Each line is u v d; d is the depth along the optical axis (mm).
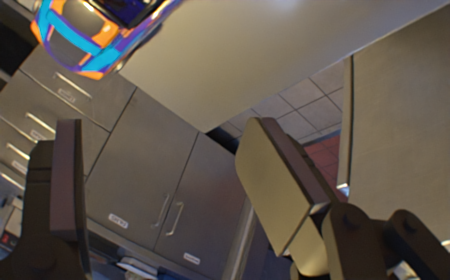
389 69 618
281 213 85
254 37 321
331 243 66
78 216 59
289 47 317
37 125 1294
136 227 1435
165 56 378
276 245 87
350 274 58
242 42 330
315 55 314
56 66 1423
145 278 1676
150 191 1535
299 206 78
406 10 237
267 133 93
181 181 1654
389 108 567
